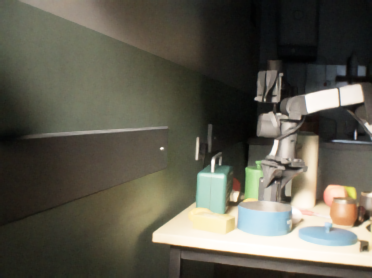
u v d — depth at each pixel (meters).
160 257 1.345
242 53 2.705
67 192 0.755
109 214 0.973
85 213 0.865
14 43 0.625
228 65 2.268
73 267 0.827
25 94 0.659
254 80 3.355
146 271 1.229
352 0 3.411
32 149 0.650
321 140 3.153
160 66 1.248
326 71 3.480
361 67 3.408
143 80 1.127
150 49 1.164
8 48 0.613
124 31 0.997
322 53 3.488
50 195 0.704
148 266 1.243
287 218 1.189
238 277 2.034
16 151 0.614
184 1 1.442
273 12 3.579
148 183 1.206
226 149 2.342
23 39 0.645
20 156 0.623
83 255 0.864
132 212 1.104
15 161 0.612
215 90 1.987
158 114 1.254
